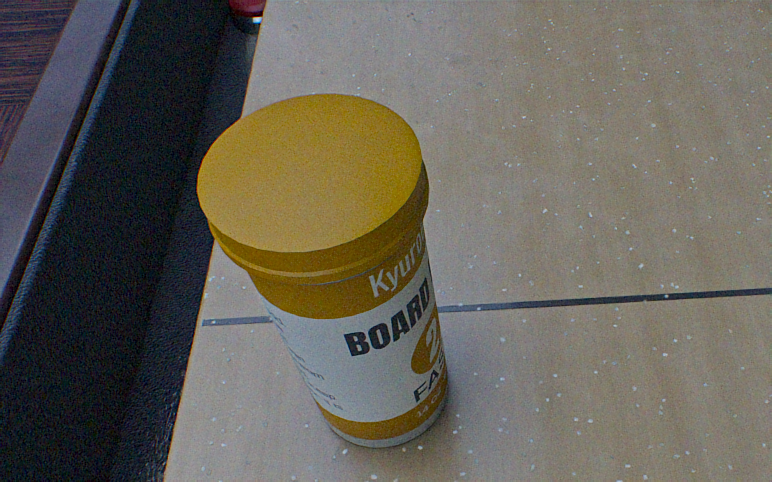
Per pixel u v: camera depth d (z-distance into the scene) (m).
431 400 0.334
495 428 0.352
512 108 0.482
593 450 0.344
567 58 0.510
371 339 0.265
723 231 0.417
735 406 0.355
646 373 0.367
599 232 0.420
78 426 0.399
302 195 0.222
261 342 0.384
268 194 0.223
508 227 0.424
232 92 0.621
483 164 0.453
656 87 0.489
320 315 0.247
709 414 0.353
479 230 0.423
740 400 0.357
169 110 0.541
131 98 0.482
